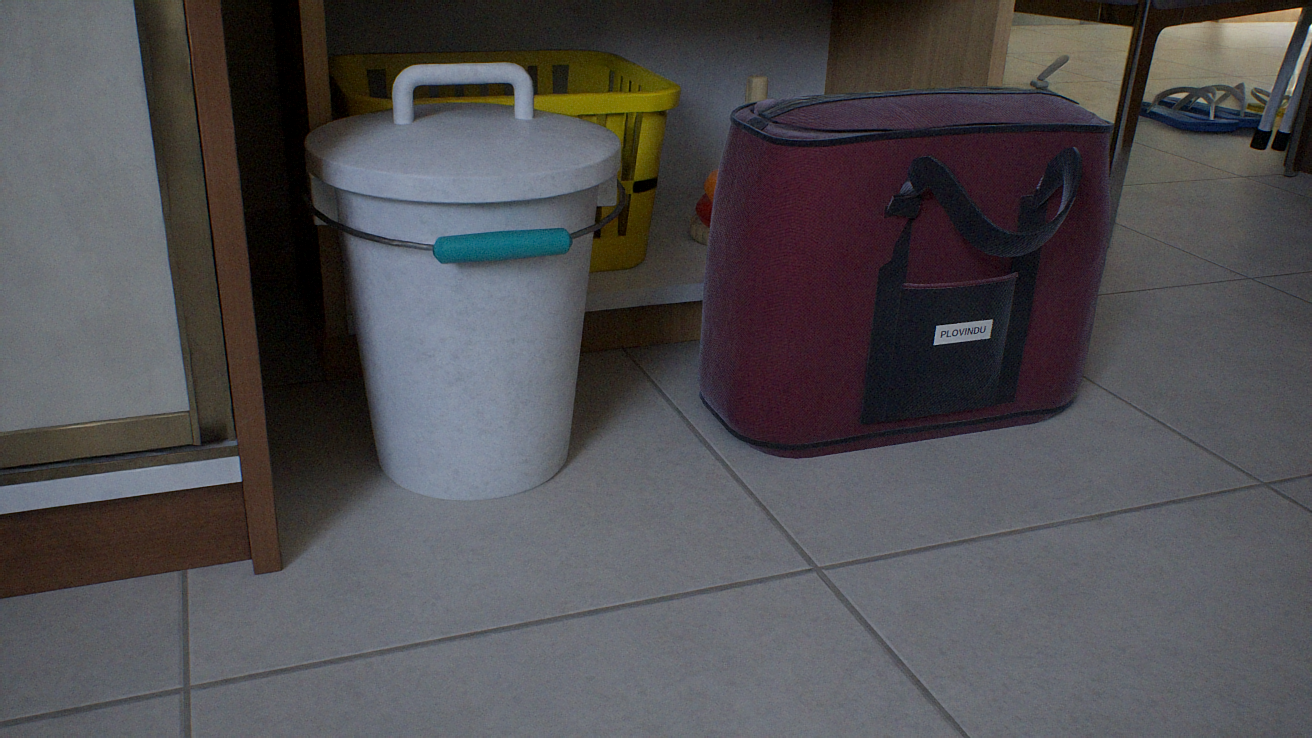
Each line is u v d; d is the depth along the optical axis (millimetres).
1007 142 879
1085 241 939
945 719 653
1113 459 950
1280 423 1025
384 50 1191
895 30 1233
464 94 1189
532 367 814
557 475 892
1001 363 950
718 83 1336
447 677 670
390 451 853
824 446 927
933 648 712
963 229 819
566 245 747
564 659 689
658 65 1302
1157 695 679
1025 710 662
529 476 860
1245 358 1161
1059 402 999
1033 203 889
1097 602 763
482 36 1221
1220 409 1048
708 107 1343
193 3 611
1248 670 703
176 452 721
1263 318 1270
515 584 757
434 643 698
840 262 858
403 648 692
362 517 825
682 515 844
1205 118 2211
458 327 779
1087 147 910
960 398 945
